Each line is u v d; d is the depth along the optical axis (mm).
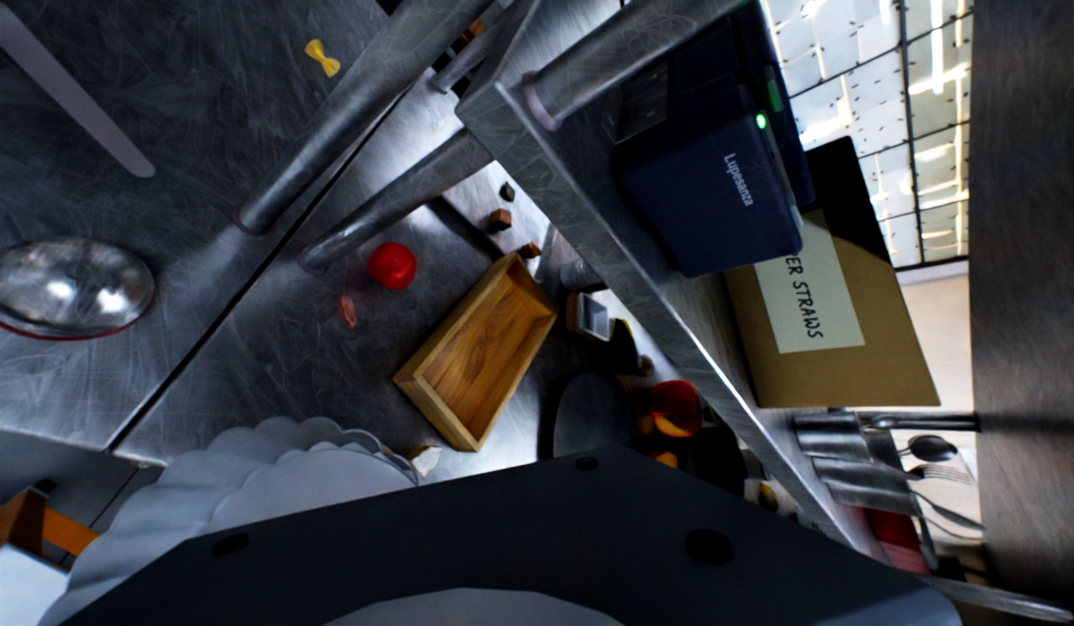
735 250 322
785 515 1935
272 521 98
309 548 78
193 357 366
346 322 471
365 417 473
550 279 844
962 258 2700
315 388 438
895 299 408
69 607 142
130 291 314
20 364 296
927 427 1255
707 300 430
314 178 340
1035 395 697
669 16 180
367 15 624
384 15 652
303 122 499
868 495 752
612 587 51
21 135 324
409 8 207
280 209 385
